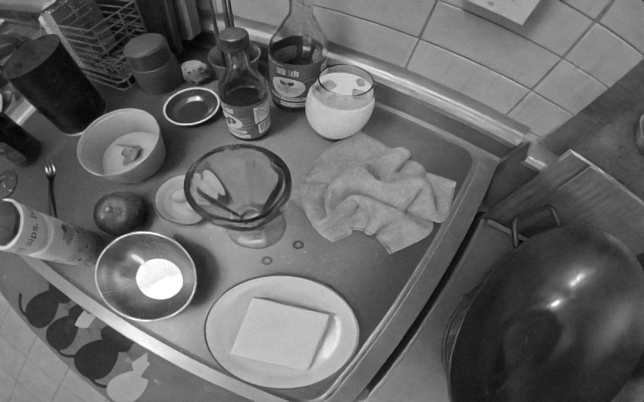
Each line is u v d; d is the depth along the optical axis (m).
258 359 0.381
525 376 0.381
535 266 0.402
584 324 0.400
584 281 0.408
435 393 0.417
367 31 0.411
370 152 0.515
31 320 1.067
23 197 0.463
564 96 0.342
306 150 0.514
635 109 0.279
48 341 1.045
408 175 0.459
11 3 0.584
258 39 0.502
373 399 0.413
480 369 0.367
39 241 0.293
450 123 0.504
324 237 0.465
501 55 0.342
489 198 0.611
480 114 0.462
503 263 0.349
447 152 0.526
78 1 0.390
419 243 0.473
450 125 0.509
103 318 0.406
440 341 0.448
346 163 0.506
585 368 0.358
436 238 0.476
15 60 0.347
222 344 0.400
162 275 0.437
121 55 0.566
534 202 0.505
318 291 0.429
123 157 0.493
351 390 0.393
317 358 0.404
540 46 0.296
